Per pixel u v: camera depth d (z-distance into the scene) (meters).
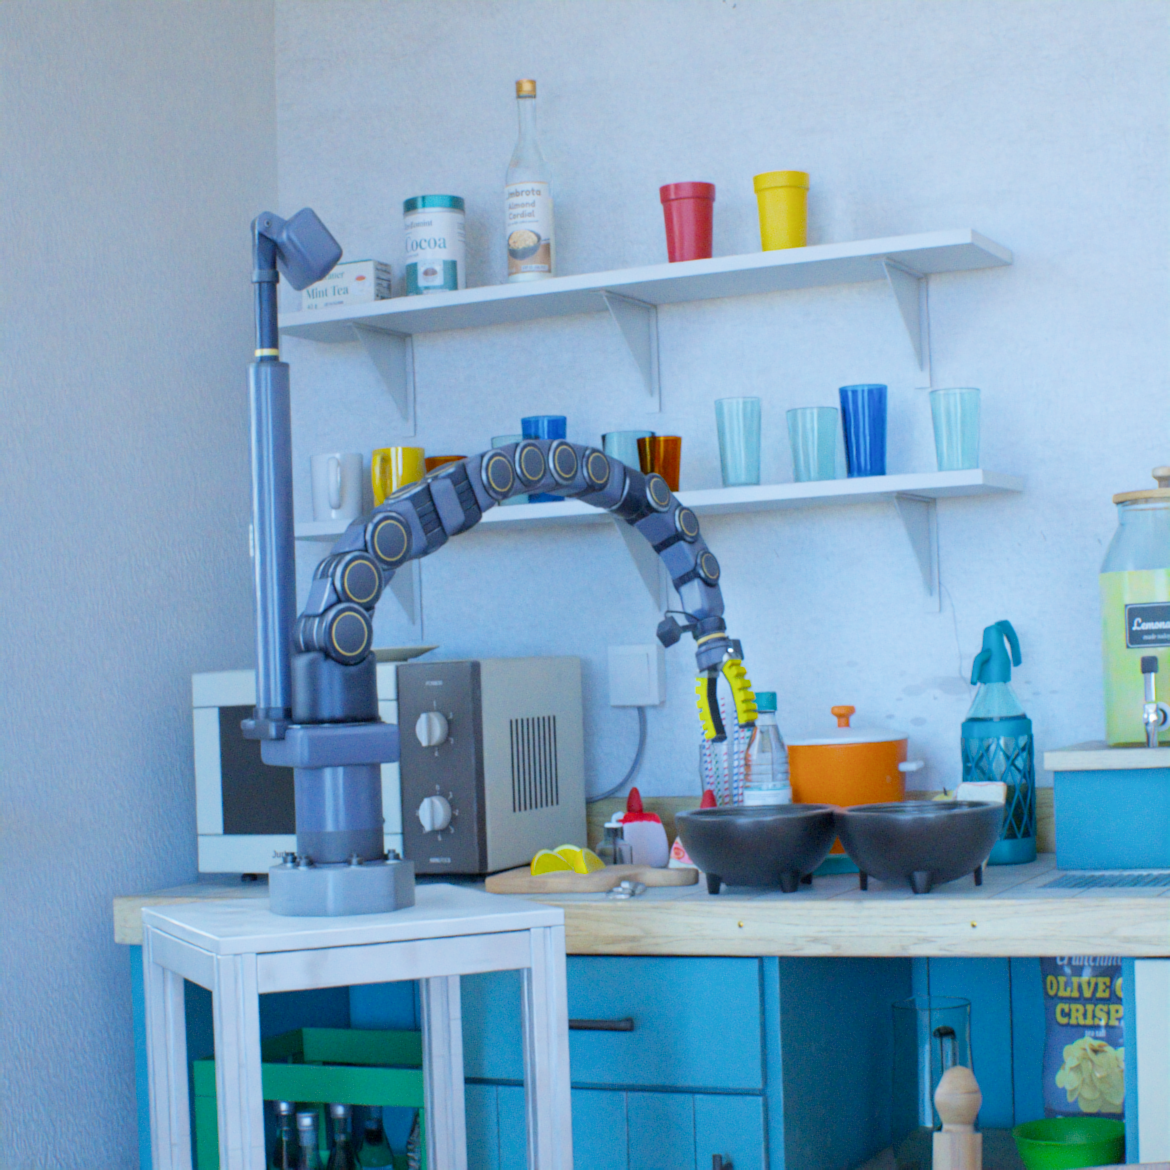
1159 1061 2.545
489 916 2.485
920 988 3.241
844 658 3.314
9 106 3.118
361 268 3.500
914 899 2.671
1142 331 3.130
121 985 3.265
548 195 3.388
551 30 3.525
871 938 2.684
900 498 3.134
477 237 3.578
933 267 3.201
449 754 3.113
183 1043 2.698
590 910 2.841
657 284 3.250
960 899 2.643
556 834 3.309
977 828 2.717
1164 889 2.627
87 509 3.246
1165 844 2.860
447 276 3.431
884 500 3.254
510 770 3.188
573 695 3.380
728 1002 2.771
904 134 3.280
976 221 3.233
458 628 3.587
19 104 3.138
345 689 2.583
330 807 2.575
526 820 3.225
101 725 3.253
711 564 2.952
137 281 3.376
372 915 2.535
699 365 3.415
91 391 3.265
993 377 3.221
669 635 2.868
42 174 3.180
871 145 3.301
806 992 2.851
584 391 3.496
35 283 3.158
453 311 3.409
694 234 3.251
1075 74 3.172
